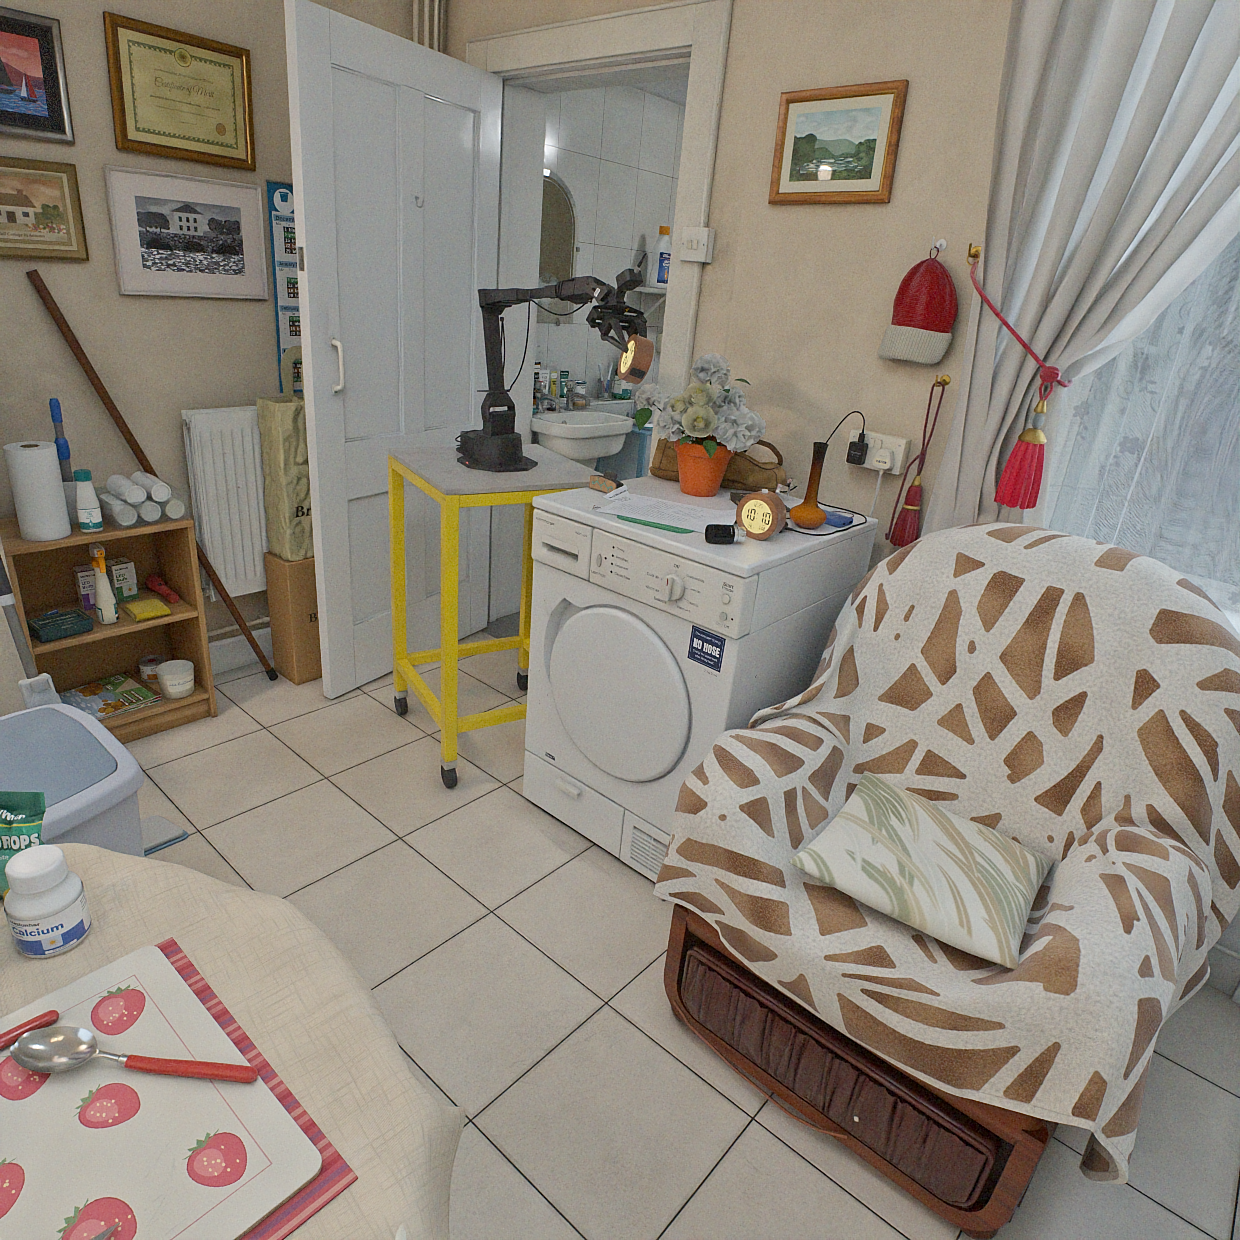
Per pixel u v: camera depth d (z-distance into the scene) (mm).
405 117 2230
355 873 1889
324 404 2269
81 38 1908
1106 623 1406
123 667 2464
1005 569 1526
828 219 1936
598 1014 1582
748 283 2119
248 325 2444
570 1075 1453
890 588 1640
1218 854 1342
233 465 2447
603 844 2020
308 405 2251
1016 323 1608
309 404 2248
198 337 2346
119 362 2210
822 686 1603
